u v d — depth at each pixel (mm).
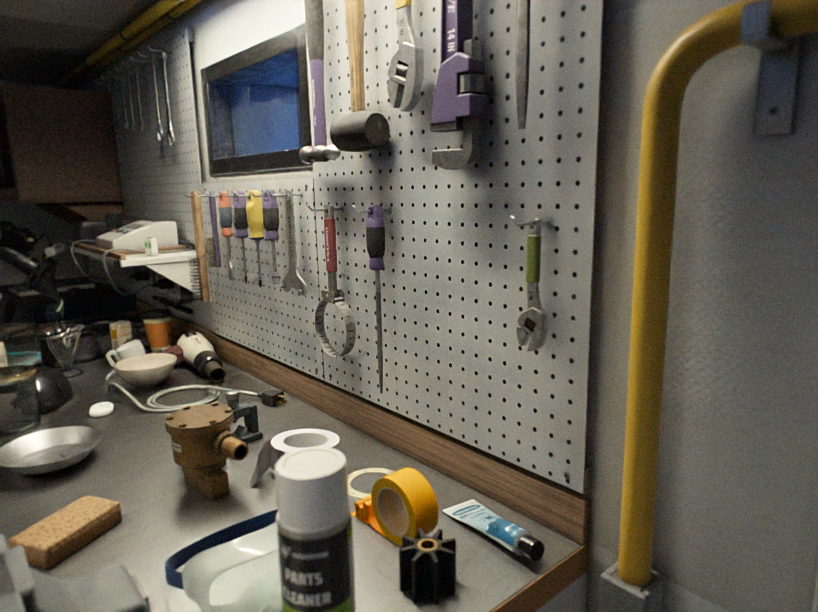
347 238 990
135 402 1185
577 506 701
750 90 510
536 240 649
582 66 610
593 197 622
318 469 491
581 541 704
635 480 598
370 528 749
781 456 534
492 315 759
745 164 522
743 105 516
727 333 554
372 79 877
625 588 615
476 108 687
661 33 561
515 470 771
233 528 728
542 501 742
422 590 623
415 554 626
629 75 591
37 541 687
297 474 481
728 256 544
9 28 1638
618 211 622
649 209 544
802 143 486
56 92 1869
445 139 778
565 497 713
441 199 801
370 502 755
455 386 834
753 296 532
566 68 625
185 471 833
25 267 1736
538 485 743
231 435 821
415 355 894
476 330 786
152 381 1278
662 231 544
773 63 489
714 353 566
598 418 679
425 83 792
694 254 567
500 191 719
